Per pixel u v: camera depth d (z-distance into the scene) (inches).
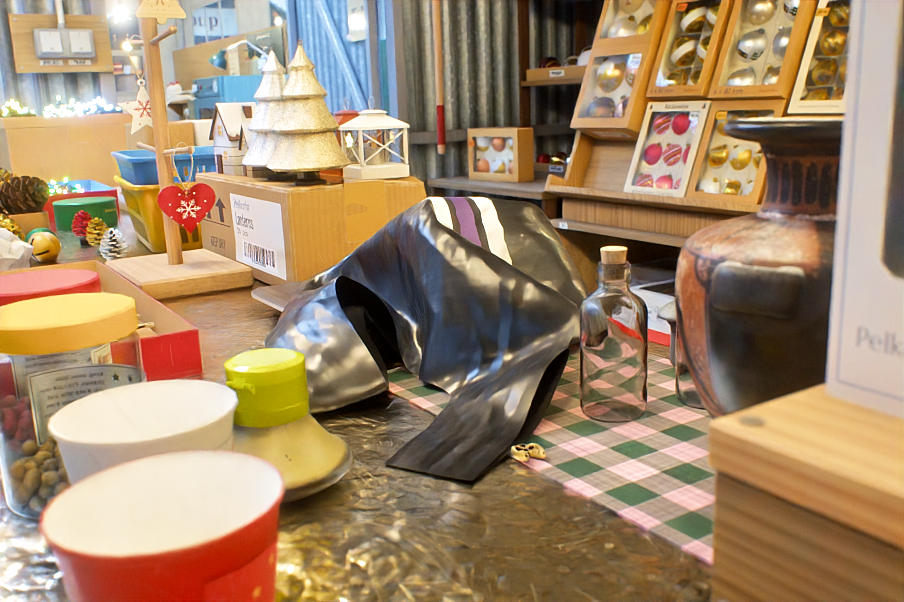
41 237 44.01
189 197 34.83
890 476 7.92
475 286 22.76
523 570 13.90
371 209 35.46
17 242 36.54
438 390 22.52
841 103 69.87
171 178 36.94
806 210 13.58
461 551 14.56
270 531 10.61
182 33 306.64
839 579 8.40
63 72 91.58
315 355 21.92
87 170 74.55
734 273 12.43
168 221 37.19
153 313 28.79
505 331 22.38
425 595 13.30
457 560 14.28
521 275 22.78
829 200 13.51
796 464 8.52
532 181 108.60
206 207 35.27
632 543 14.61
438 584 13.59
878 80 8.96
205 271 35.87
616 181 93.38
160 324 28.16
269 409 16.51
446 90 120.40
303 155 33.77
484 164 112.24
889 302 9.22
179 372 24.42
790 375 12.98
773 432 9.03
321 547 14.87
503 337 22.38
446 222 25.49
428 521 15.65
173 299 34.79
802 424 9.21
